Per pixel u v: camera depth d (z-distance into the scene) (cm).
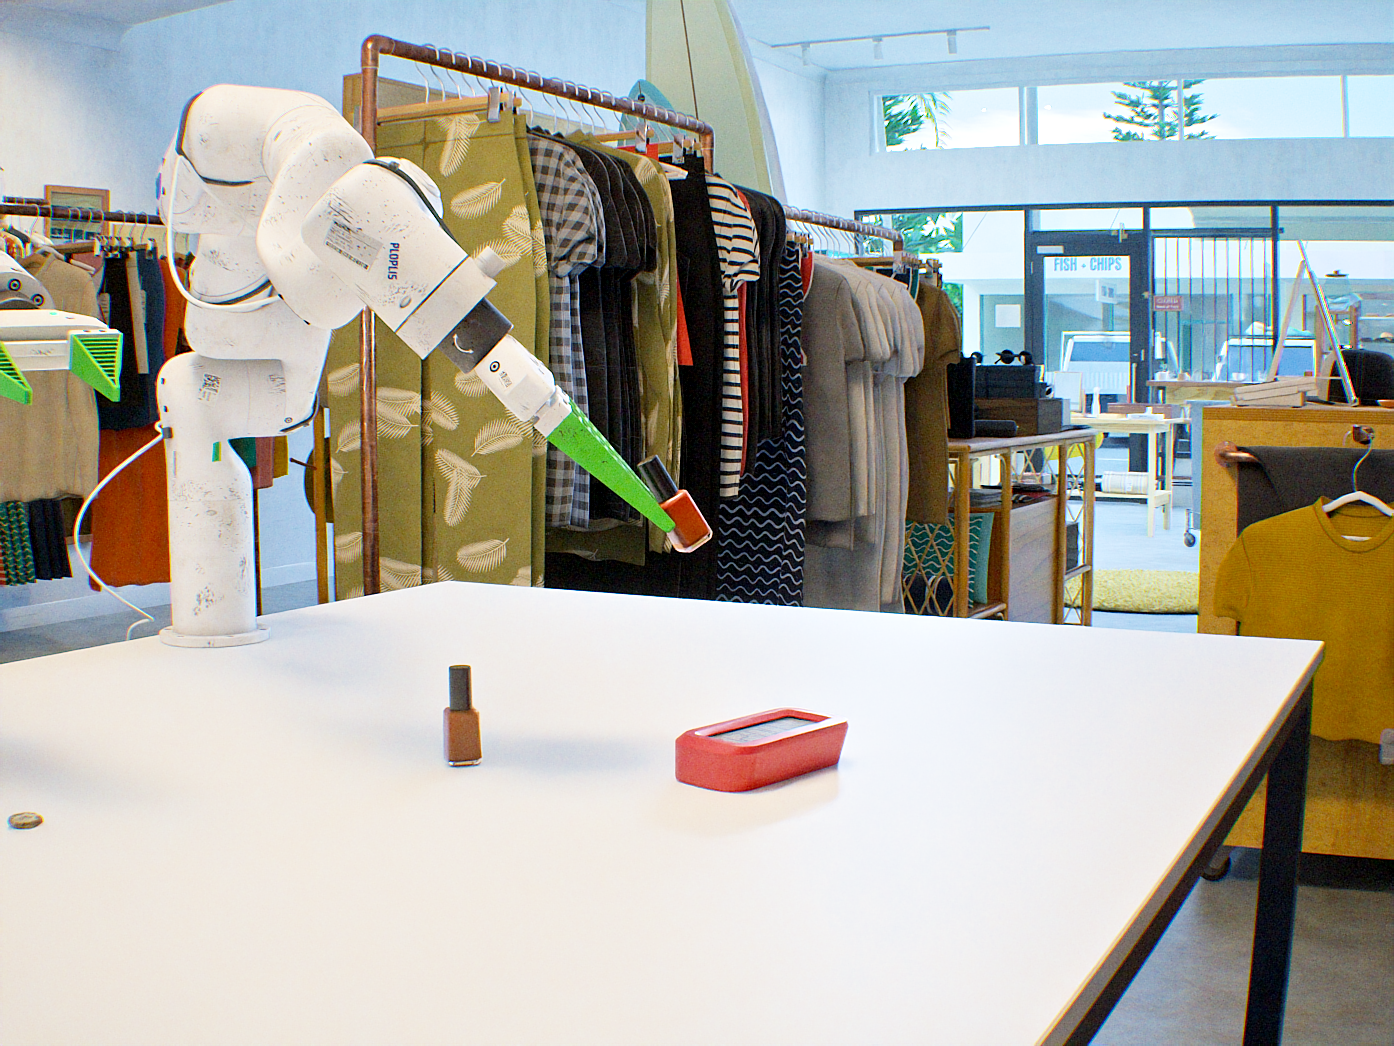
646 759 116.8
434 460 267.2
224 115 128.9
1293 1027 230.4
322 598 510.9
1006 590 503.6
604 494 283.9
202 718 128.9
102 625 635.7
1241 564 277.0
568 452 109.4
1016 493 547.2
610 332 276.3
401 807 103.0
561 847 94.5
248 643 165.4
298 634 172.6
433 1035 66.0
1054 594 562.9
